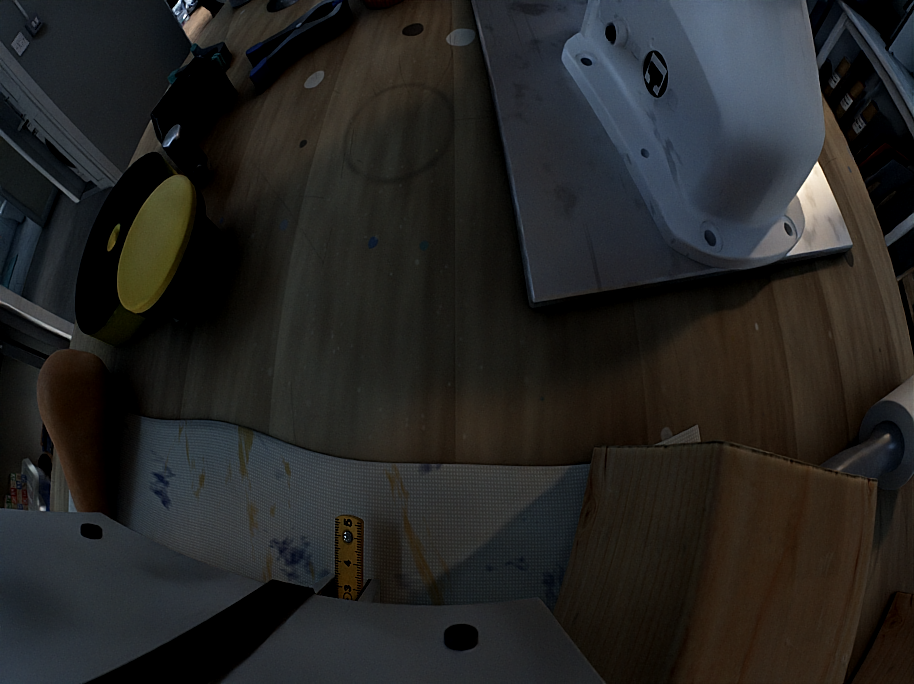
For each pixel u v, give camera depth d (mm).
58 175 1450
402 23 257
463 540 131
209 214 208
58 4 597
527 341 158
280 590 51
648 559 66
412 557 130
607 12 169
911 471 62
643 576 65
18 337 673
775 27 88
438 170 195
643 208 164
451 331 163
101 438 136
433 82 223
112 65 1104
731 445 54
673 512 63
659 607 54
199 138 244
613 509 97
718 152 122
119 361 176
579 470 136
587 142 181
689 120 135
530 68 206
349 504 139
